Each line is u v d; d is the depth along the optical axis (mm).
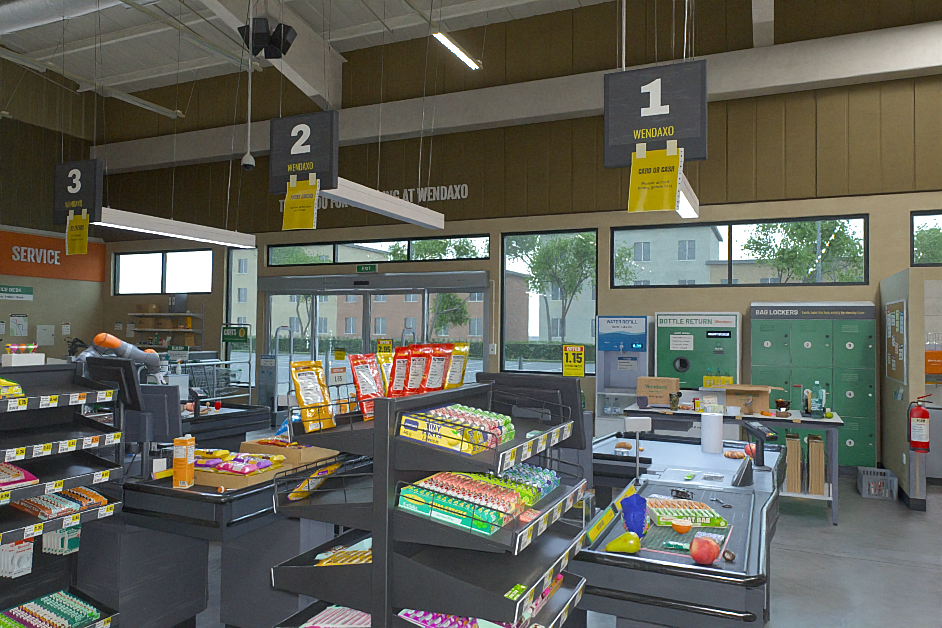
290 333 10614
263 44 8148
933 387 7241
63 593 2963
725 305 8419
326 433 1737
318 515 1739
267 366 11144
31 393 2761
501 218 9699
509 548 1522
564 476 2435
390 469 1628
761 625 1929
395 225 10427
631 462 3772
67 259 12402
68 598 2926
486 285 9648
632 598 2067
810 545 5007
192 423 5143
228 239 6240
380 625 1614
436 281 9936
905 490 6245
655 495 2923
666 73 3124
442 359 2001
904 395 6293
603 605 2117
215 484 3056
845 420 7449
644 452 4090
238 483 3007
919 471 6020
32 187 11904
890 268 7701
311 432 1809
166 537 3308
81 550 3183
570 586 2065
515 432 1937
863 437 7373
